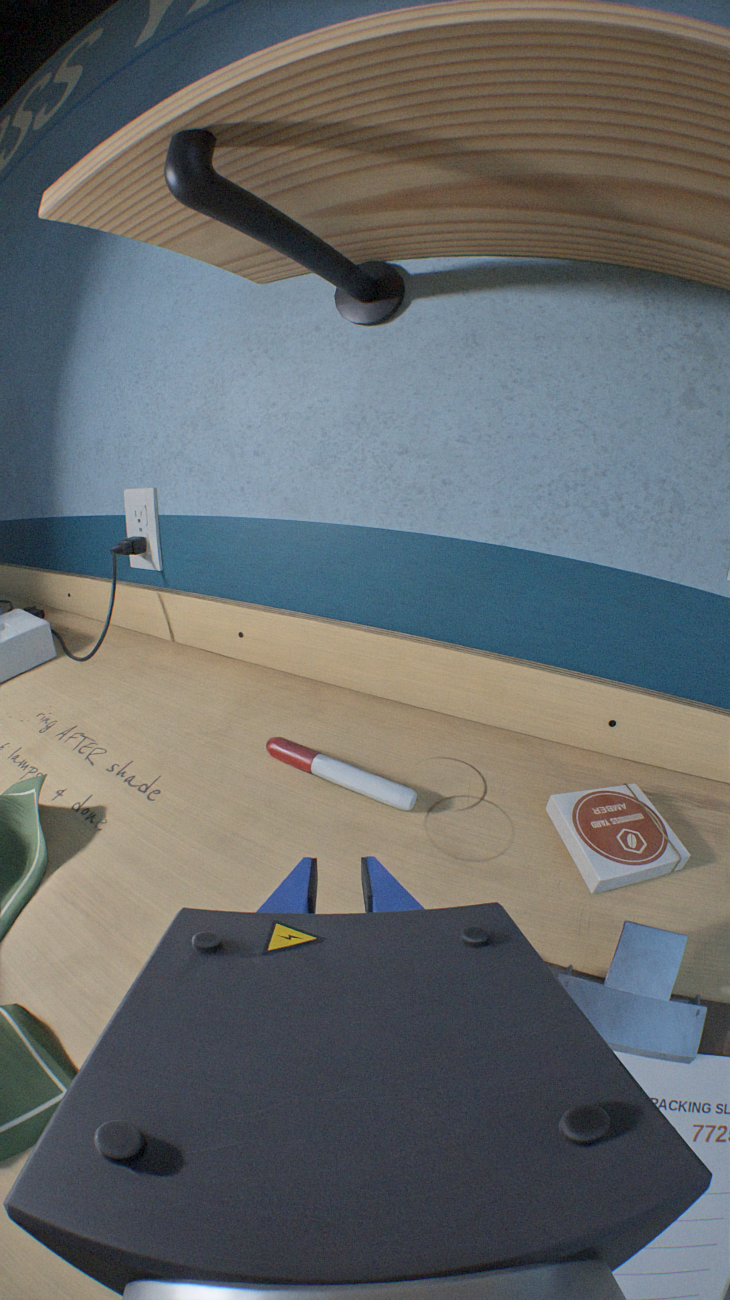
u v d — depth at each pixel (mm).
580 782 348
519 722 408
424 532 390
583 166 111
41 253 387
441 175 148
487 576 384
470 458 345
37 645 469
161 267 351
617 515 316
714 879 243
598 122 71
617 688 356
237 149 114
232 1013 53
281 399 384
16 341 491
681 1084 120
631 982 167
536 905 241
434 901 245
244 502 451
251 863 262
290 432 396
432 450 355
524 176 135
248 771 344
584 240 194
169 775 329
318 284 315
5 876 209
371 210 196
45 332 457
